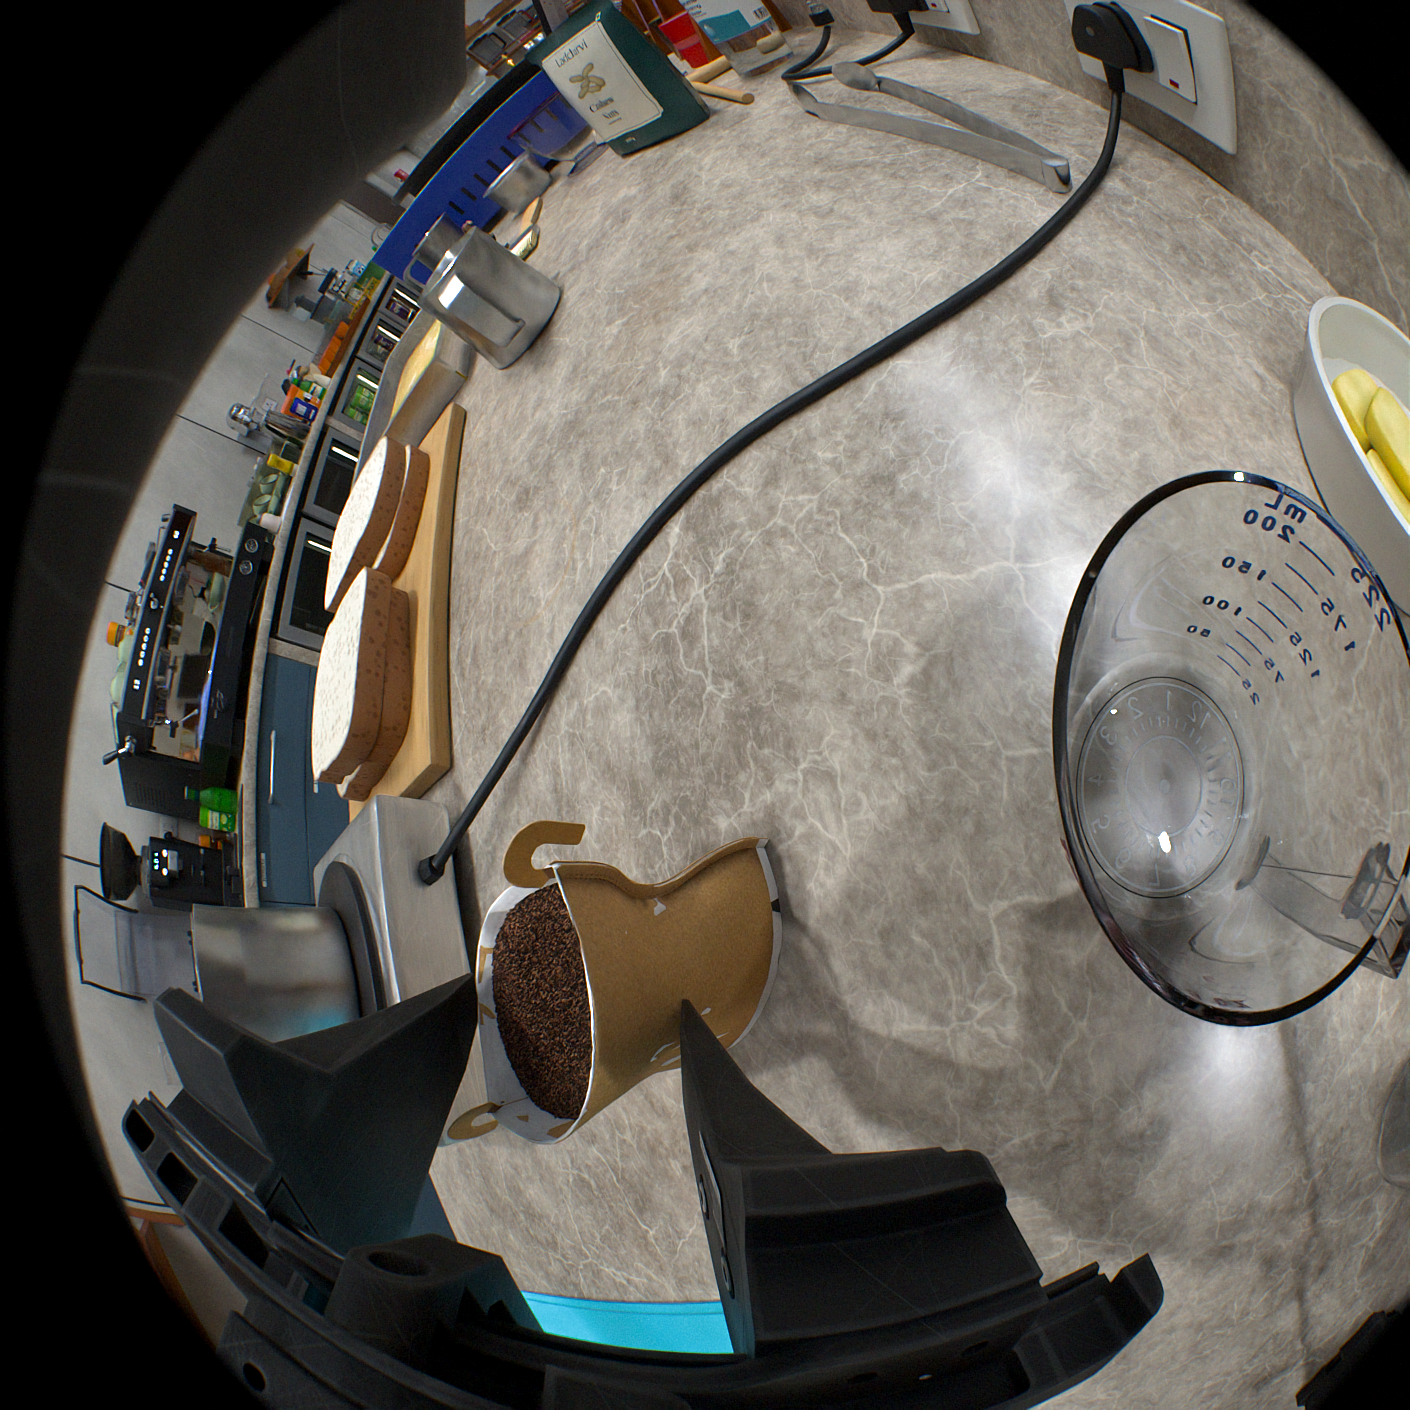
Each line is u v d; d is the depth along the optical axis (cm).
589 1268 17.6
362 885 19.1
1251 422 11.1
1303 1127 7.6
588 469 23.4
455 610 27.3
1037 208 15.2
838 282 18.8
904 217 17.9
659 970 11.2
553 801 21.0
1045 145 15.2
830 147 21.1
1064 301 14.4
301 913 17.3
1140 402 13.0
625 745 19.6
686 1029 10.1
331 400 129.2
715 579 18.9
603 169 35.3
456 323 25.5
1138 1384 6.9
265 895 78.6
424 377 31.4
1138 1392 6.7
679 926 12.6
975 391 15.6
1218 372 11.7
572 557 22.7
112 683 42.2
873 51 22.5
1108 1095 11.2
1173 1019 10.8
